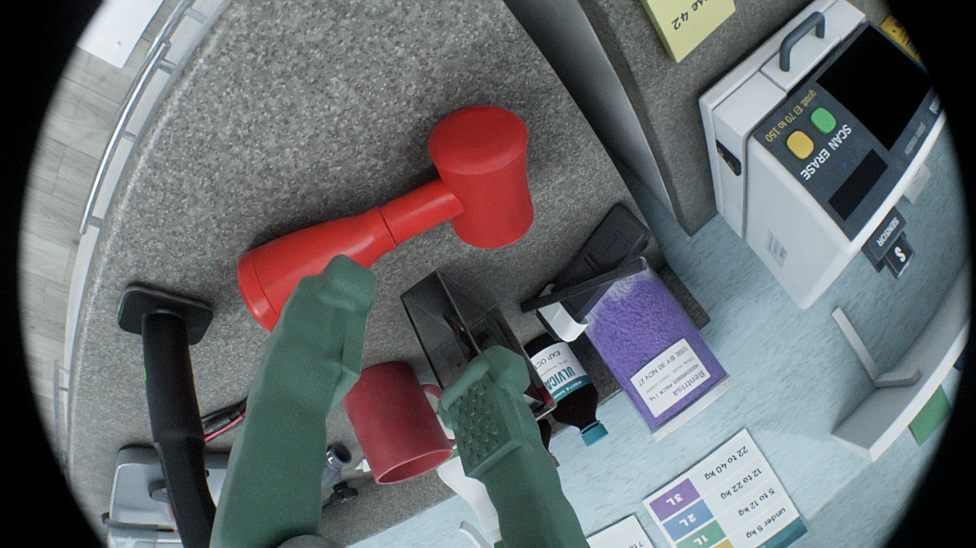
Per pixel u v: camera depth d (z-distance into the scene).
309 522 0.059
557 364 0.513
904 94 0.206
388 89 0.195
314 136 0.194
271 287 0.200
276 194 0.208
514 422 0.130
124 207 0.153
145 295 0.190
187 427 0.171
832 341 0.442
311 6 0.142
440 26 0.180
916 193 0.379
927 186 0.380
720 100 0.306
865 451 0.268
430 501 0.657
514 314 0.458
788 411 0.453
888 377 0.337
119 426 0.261
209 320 0.235
